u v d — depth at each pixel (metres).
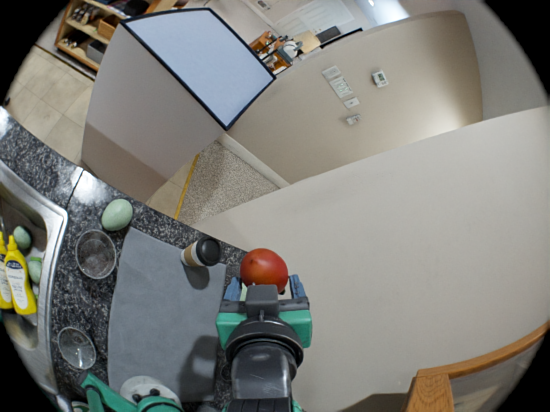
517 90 0.349
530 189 0.194
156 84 0.476
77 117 0.829
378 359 0.340
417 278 0.370
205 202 1.657
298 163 2.135
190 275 0.482
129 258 0.369
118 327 0.297
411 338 0.317
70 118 0.779
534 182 0.183
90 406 0.082
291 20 3.940
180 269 0.466
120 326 0.301
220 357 0.468
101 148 0.757
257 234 0.764
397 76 1.103
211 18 0.653
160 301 0.399
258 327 0.128
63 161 0.264
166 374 0.335
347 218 0.555
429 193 0.419
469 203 0.334
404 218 0.446
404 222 0.442
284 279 0.235
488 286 0.239
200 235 0.539
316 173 2.247
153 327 0.363
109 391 0.163
